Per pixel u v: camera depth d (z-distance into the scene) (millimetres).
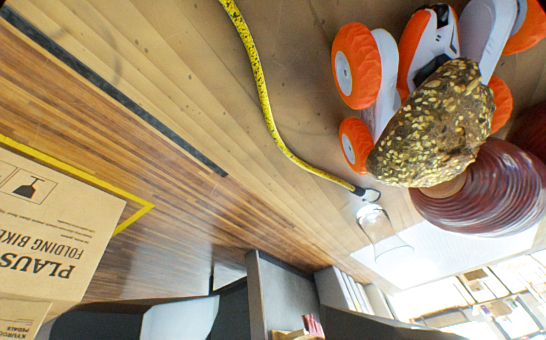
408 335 69
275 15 166
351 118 217
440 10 146
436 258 628
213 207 1640
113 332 68
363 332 89
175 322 88
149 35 163
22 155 1118
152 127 1114
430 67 165
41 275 958
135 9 152
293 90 210
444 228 259
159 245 1891
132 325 69
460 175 224
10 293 863
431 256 610
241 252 2208
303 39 180
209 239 1945
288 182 302
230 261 2313
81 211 1206
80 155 1165
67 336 68
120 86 184
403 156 165
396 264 615
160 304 78
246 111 218
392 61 156
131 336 68
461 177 224
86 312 69
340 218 391
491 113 171
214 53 177
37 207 1065
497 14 147
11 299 893
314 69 199
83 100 976
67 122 1034
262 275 2060
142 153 1213
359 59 143
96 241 1190
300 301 2402
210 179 1433
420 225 461
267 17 166
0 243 907
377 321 81
